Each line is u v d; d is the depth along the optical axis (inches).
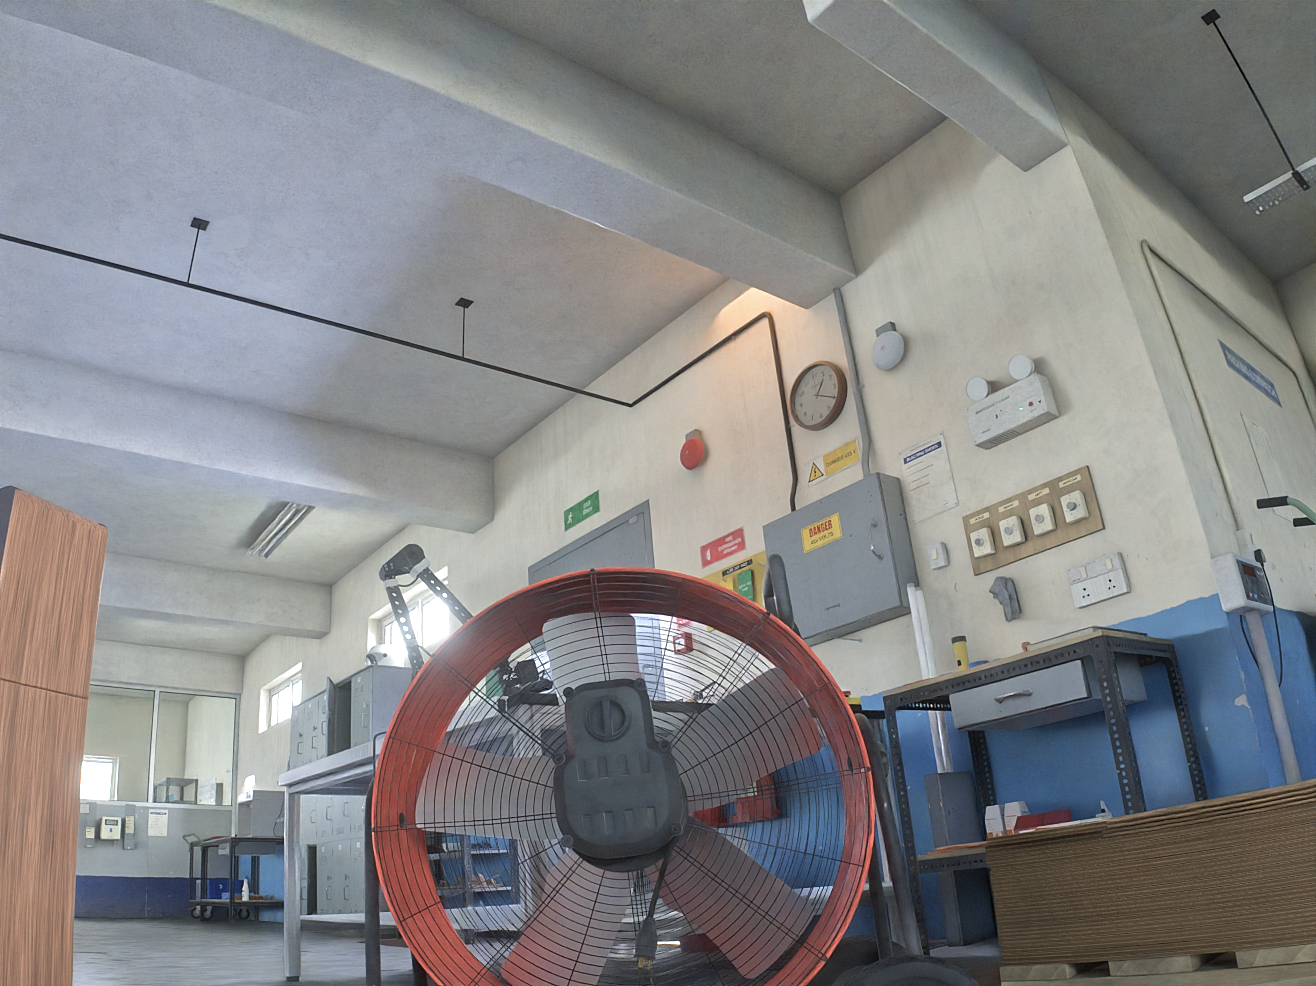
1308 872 38.23
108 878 348.86
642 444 192.81
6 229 142.55
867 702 135.11
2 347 174.07
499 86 115.42
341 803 241.44
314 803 258.44
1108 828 48.18
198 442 196.24
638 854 44.77
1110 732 86.80
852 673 138.44
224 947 186.05
